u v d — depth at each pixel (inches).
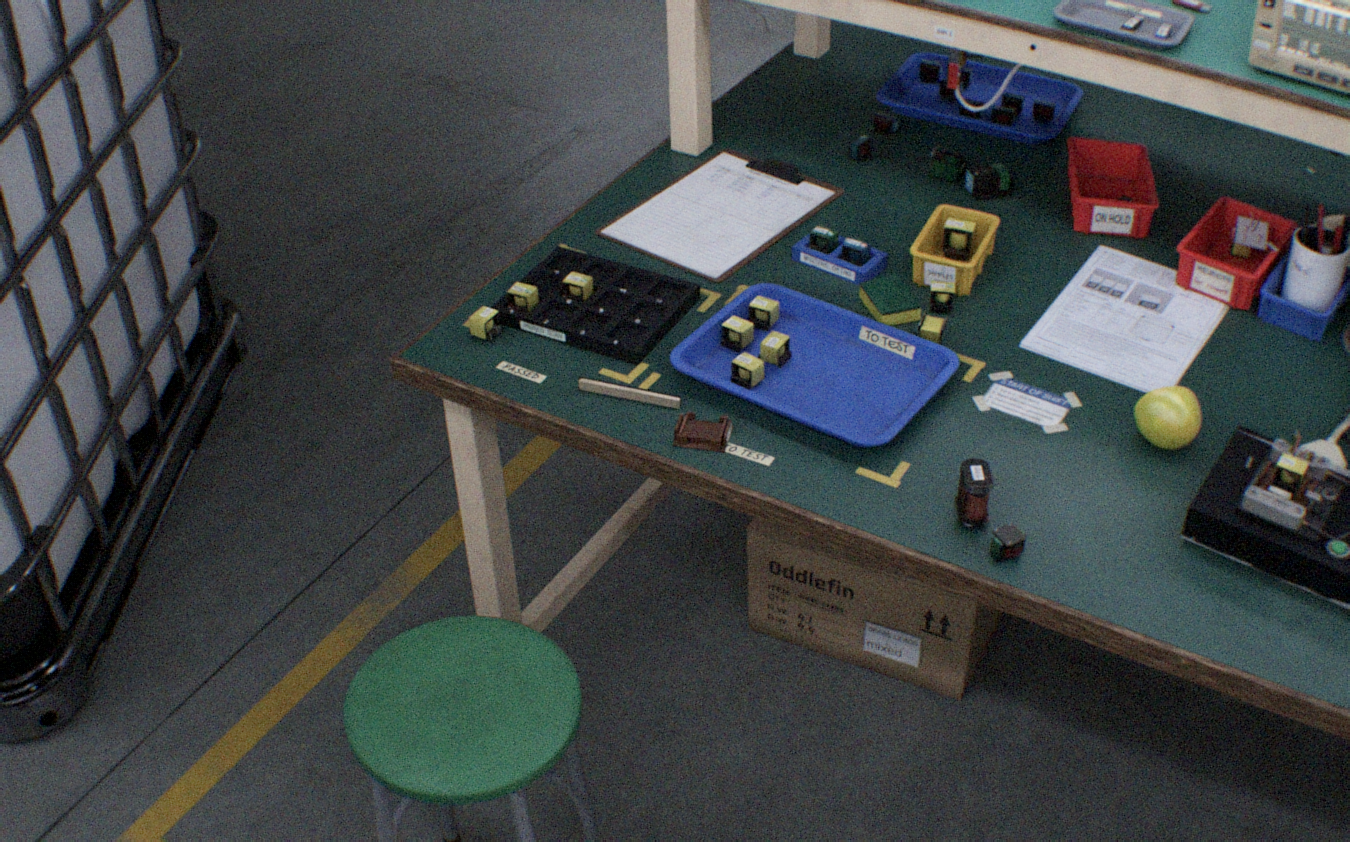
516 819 71.45
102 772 93.74
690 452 71.45
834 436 71.81
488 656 75.07
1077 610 62.43
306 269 140.84
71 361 98.05
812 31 103.68
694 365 76.46
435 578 107.73
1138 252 84.24
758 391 74.84
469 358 77.94
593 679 99.79
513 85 170.12
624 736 95.86
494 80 171.41
